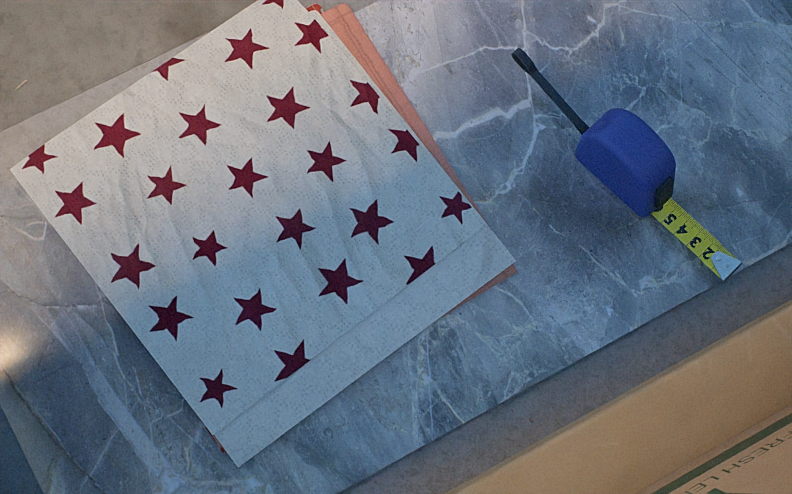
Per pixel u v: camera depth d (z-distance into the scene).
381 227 0.675
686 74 0.709
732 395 0.580
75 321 0.659
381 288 0.667
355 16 0.706
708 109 0.704
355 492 0.648
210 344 0.656
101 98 0.691
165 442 0.647
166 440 0.647
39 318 0.659
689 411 0.577
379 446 0.652
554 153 0.694
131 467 0.643
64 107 0.689
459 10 0.711
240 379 0.652
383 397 0.658
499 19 0.711
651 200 0.659
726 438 0.579
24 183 0.673
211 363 0.653
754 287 0.684
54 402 0.649
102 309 0.661
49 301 0.661
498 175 0.689
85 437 0.646
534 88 0.702
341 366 0.657
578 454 0.568
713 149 0.699
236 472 0.645
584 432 0.568
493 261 0.674
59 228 0.667
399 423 0.655
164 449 0.646
